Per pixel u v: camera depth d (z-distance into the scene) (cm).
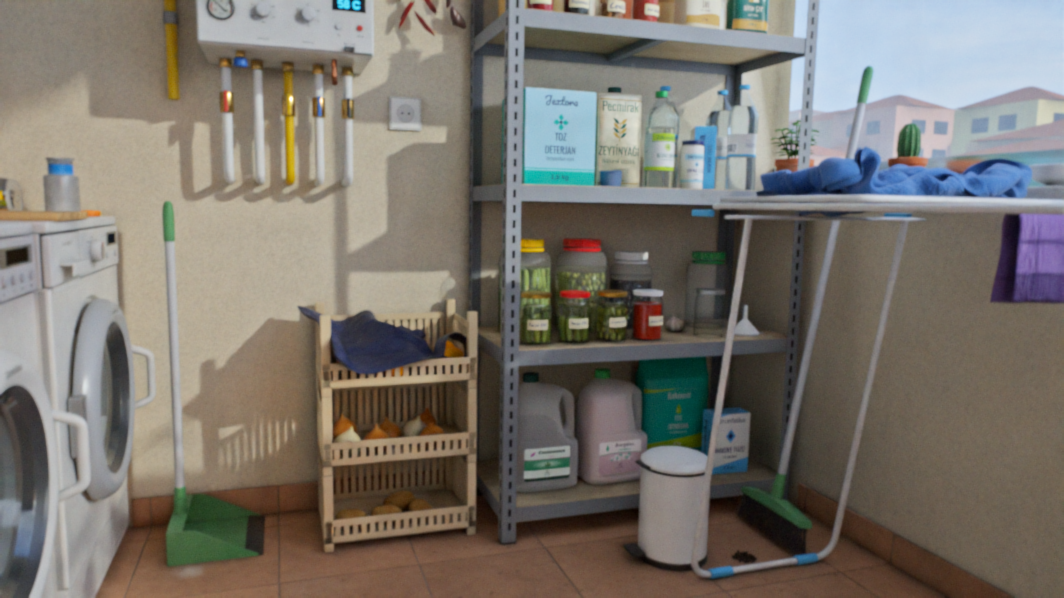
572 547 197.6
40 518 125.4
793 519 194.7
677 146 229.2
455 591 174.1
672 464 183.8
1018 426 158.7
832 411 212.3
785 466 203.6
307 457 218.2
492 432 235.3
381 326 201.5
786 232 229.7
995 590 163.4
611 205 238.3
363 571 182.8
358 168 212.4
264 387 211.9
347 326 208.5
